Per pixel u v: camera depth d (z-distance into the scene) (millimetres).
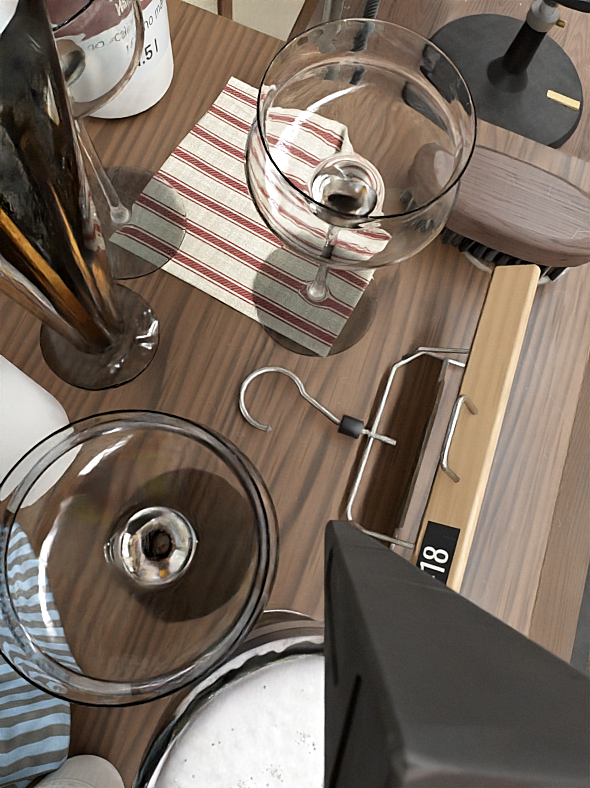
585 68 1552
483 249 382
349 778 60
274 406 348
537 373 377
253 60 414
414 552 285
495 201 351
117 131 384
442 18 1533
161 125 390
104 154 378
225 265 367
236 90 403
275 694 166
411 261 387
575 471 1241
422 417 359
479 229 359
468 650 60
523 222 349
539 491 356
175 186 377
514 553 344
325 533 102
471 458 289
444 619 67
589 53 1568
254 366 353
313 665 171
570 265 370
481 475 283
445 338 375
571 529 1205
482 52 1471
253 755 160
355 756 59
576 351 385
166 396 341
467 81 1442
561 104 1468
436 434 357
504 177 357
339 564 83
